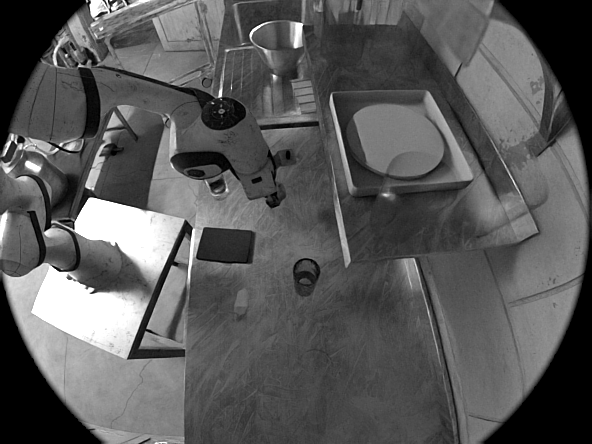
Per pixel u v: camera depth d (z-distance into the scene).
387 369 0.594
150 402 1.277
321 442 0.525
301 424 0.544
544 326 0.294
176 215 1.819
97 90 0.329
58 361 1.346
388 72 0.520
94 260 0.702
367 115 0.441
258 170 0.519
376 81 0.505
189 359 0.610
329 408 0.558
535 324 0.311
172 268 1.639
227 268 0.718
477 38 0.086
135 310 0.741
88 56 2.745
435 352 0.566
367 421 0.543
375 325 0.643
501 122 0.357
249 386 0.583
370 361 0.604
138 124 2.269
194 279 0.705
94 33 1.432
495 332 0.396
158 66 2.706
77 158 1.553
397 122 0.433
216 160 0.448
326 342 0.627
